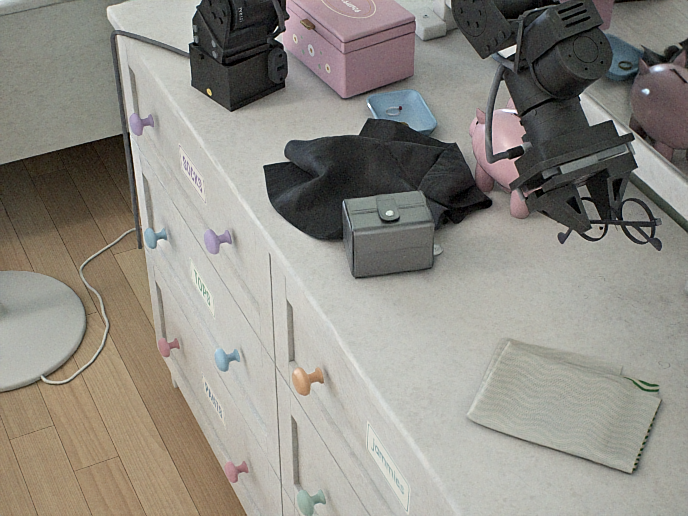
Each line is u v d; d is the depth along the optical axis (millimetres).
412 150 1630
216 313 1943
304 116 1739
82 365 2519
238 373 1922
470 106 1756
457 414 1317
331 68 1760
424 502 1319
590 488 1242
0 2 2440
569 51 1160
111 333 2589
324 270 1492
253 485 2037
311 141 1635
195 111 1749
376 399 1341
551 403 1316
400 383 1351
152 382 2483
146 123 1931
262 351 1731
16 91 2556
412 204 1468
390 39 1746
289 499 1820
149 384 2479
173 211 1978
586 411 1307
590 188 1235
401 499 1404
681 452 1277
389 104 1750
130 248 2796
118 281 2712
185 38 1898
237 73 1722
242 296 1747
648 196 1638
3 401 2446
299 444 1722
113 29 2570
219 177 1655
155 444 2361
